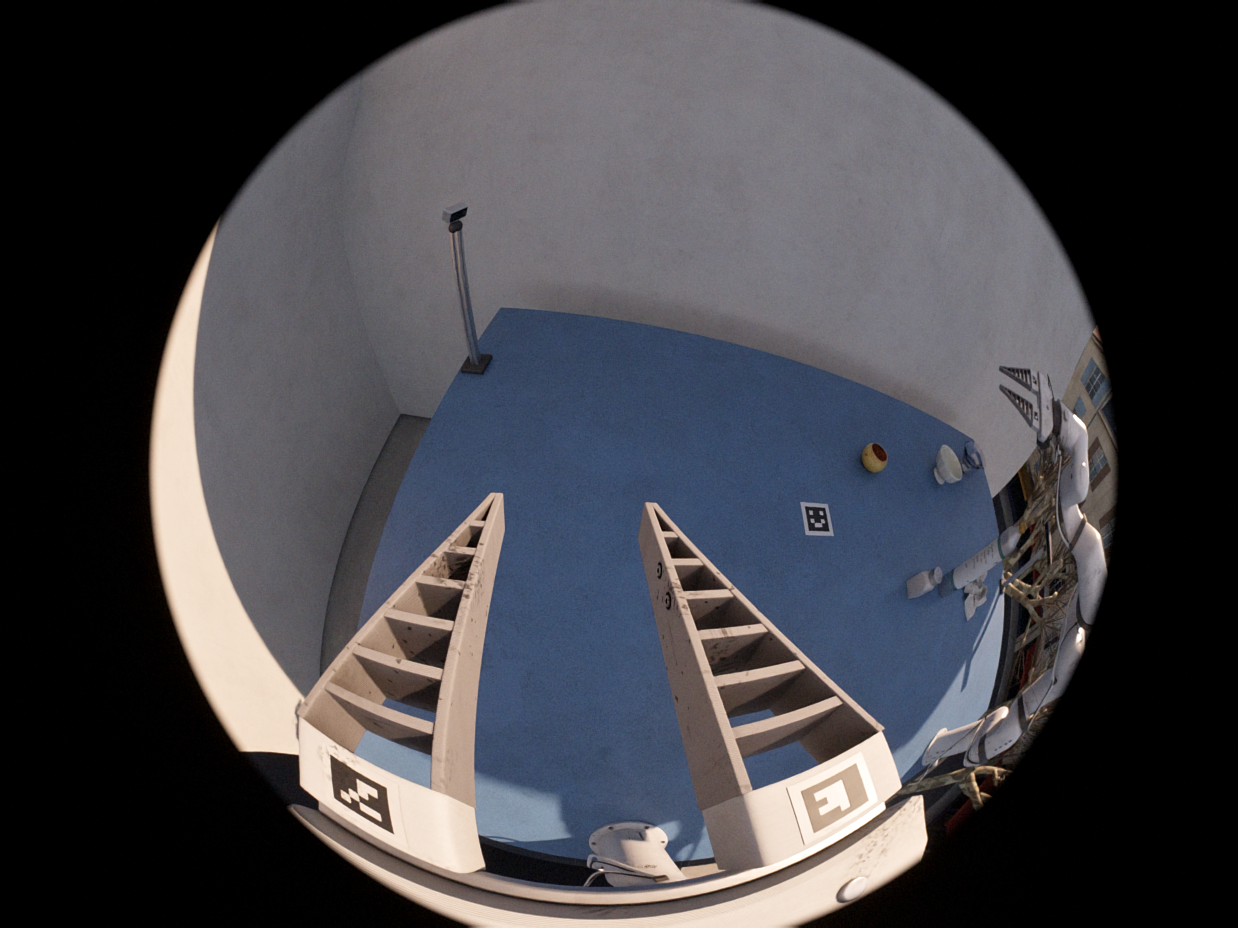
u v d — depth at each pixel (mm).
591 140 605
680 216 798
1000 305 543
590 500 636
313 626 935
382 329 1198
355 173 470
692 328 1124
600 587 557
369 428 1424
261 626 507
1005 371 265
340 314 965
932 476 802
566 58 281
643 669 494
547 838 286
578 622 522
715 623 87
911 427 897
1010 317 536
